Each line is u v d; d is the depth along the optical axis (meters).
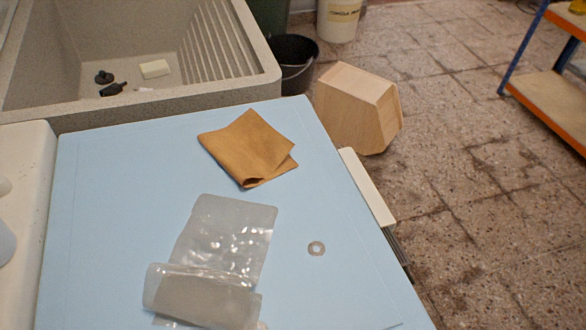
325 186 0.582
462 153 1.884
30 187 0.522
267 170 0.595
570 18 1.779
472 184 1.747
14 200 0.504
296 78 2.019
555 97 2.069
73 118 0.696
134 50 1.340
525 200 1.695
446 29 2.759
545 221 1.621
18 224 0.479
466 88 2.265
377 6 2.969
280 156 0.593
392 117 1.787
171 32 1.337
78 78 1.233
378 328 0.440
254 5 2.168
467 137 1.966
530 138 1.982
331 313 0.449
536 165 1.848
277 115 0.691
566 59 2.192
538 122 2.075
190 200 0.553
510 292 1.394
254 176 0.567
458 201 1.675
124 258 0.486
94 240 0.502
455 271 1.443
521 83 2.148
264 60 0.832
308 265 0.490
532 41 2.692
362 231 0.534
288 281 0.474
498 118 2.084
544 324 1.319
